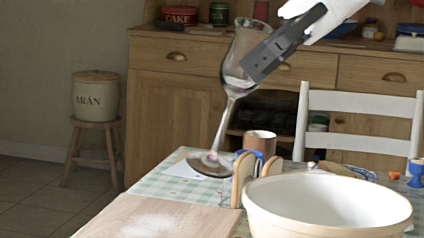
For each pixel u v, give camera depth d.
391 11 3.669
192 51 3.562
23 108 4.496
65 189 4.050
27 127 4.522
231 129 3.652
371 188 1.416
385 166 3.419
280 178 1.445
